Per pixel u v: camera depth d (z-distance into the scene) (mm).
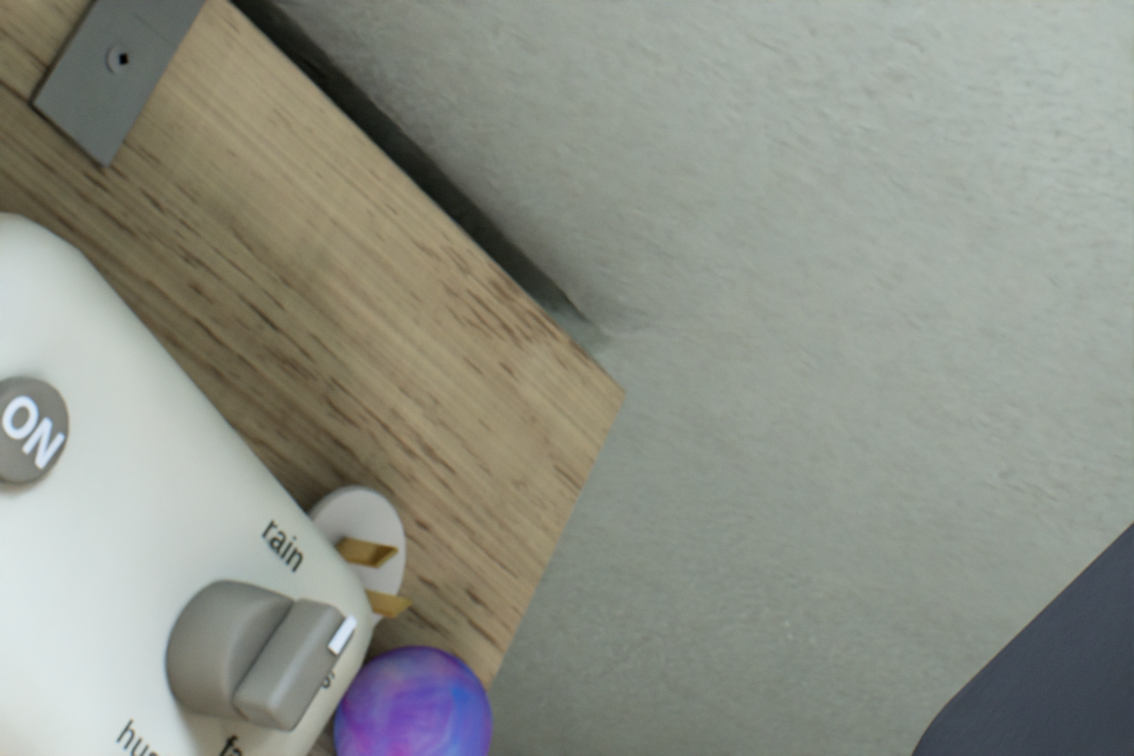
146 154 641
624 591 977
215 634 533
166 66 642
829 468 803
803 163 649
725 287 726
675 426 825
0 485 510
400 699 668
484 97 689
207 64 653
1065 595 125
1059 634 124
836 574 874
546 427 742
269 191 669
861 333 716
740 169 665
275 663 530
